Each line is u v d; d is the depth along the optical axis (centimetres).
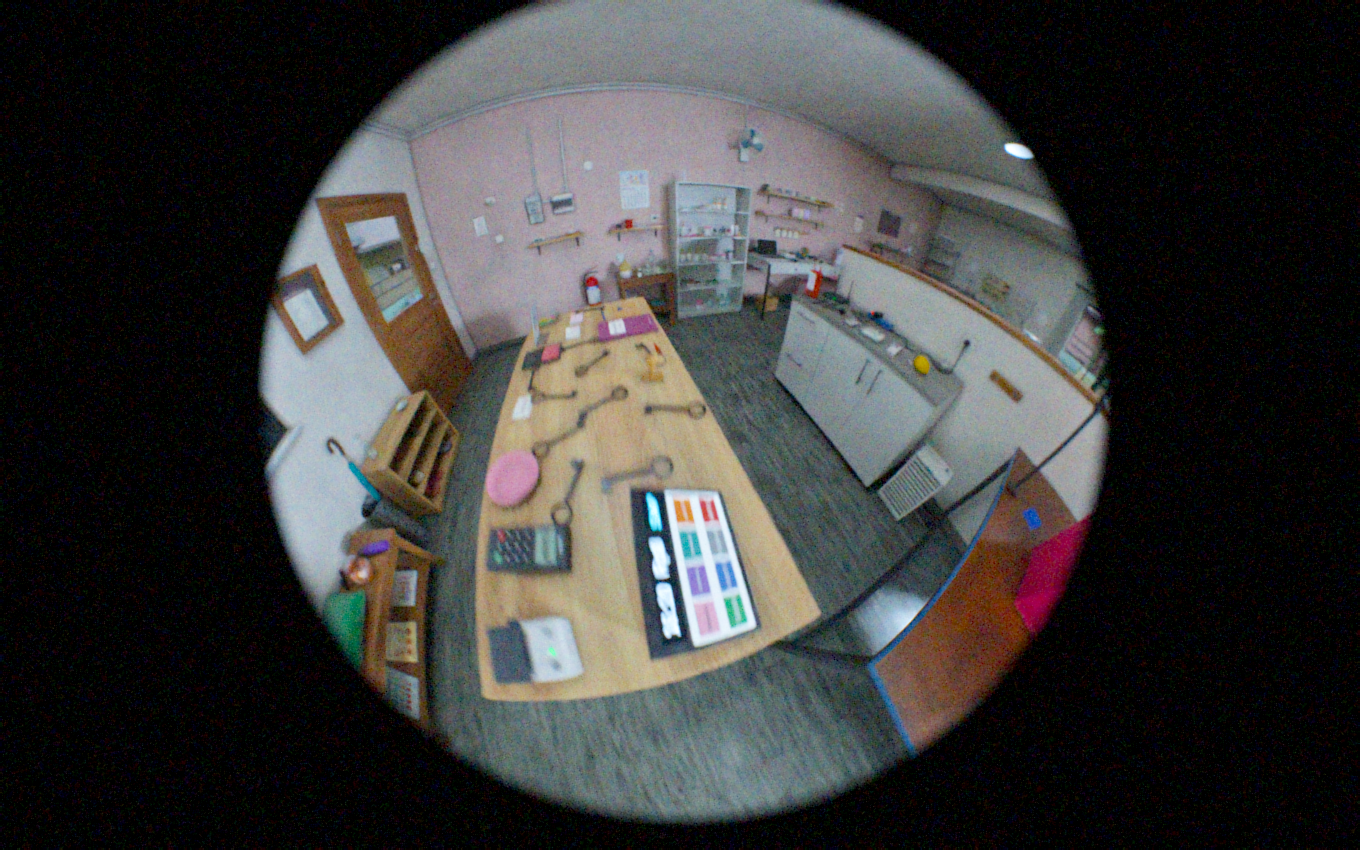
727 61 88.3
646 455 50.1
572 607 28.1
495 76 60.2
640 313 100.1
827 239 303.6
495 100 88.4
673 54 81.4
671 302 265.3
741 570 31.7
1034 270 156.1
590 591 30.4
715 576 29.7
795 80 99.5
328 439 49.4
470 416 179.0
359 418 76.1
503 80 68.3
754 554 35.1
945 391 79.6
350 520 53.3
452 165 114.0
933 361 98.5
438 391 168.2
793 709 50.5
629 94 129.3
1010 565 24.9
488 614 24.4
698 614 24.4
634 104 138.3
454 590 79.5
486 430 167.8
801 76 91.5
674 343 255.4
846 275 146.3
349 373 70.4
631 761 35.0
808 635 63.5
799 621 26.2
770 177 225.0
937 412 86.3
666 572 27.8
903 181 245.1
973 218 237.1
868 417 118.0
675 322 292.0
